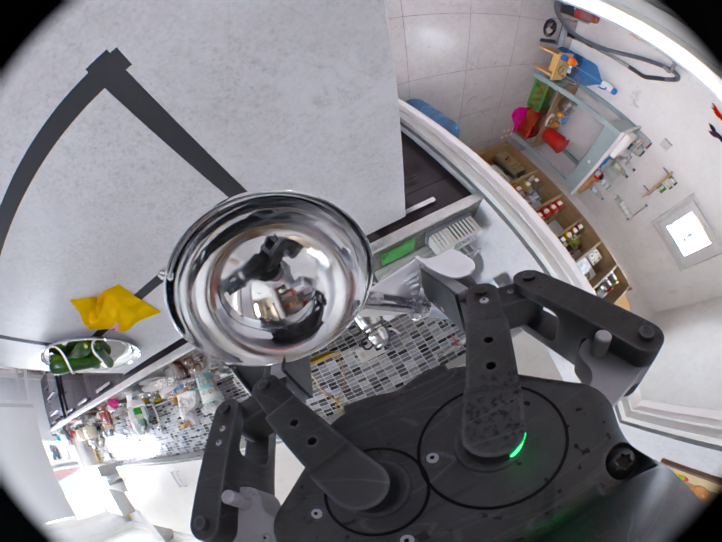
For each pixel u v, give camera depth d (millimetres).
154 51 106
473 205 870
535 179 1843
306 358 117
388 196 604
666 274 1208
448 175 940
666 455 213
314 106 288
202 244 77
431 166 966
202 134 242
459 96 1274
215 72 173
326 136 352
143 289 434
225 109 228
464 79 1129
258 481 55
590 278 1768
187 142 239
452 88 1188
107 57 75
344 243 97
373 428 52
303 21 155
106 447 1410
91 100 103
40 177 113
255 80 210
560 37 736
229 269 96
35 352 283
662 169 857
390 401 58
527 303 77
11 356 201
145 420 1401
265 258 105
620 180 1354
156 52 109
